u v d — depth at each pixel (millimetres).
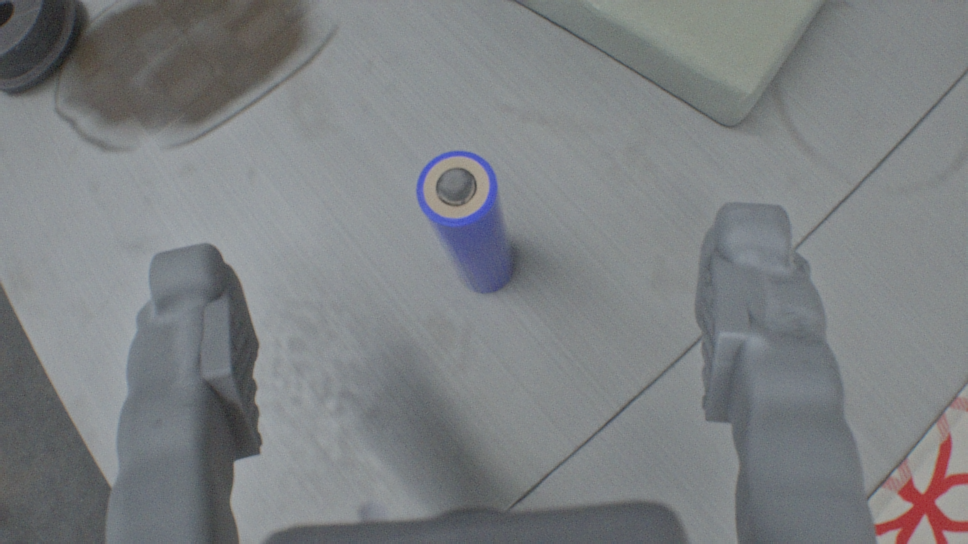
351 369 214
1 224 243
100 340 226
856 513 86
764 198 216
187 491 97
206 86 248
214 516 97
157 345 128
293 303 222
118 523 93
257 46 251
